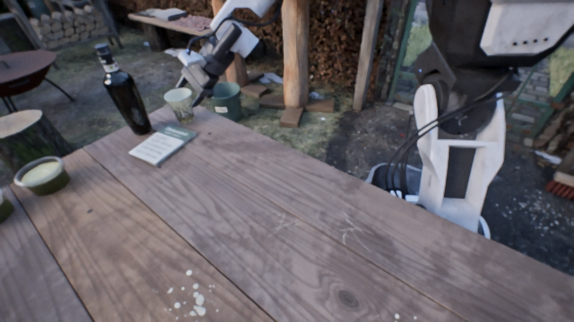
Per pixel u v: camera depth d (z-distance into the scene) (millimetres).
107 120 2302
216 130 803
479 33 456
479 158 622
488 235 648
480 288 429
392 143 1885
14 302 446
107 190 634
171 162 701
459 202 658
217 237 523
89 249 516
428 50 684
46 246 527
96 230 549
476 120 612
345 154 1819
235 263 480
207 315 417
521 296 417
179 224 550
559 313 397
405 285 438
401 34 1920
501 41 453
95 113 2403
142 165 697
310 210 562
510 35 444
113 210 587
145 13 3297
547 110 1638
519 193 1498
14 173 1752
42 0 5115
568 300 410
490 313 402
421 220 531
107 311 429
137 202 601
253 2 658
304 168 660
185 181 645
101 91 2742
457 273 449
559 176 1431
